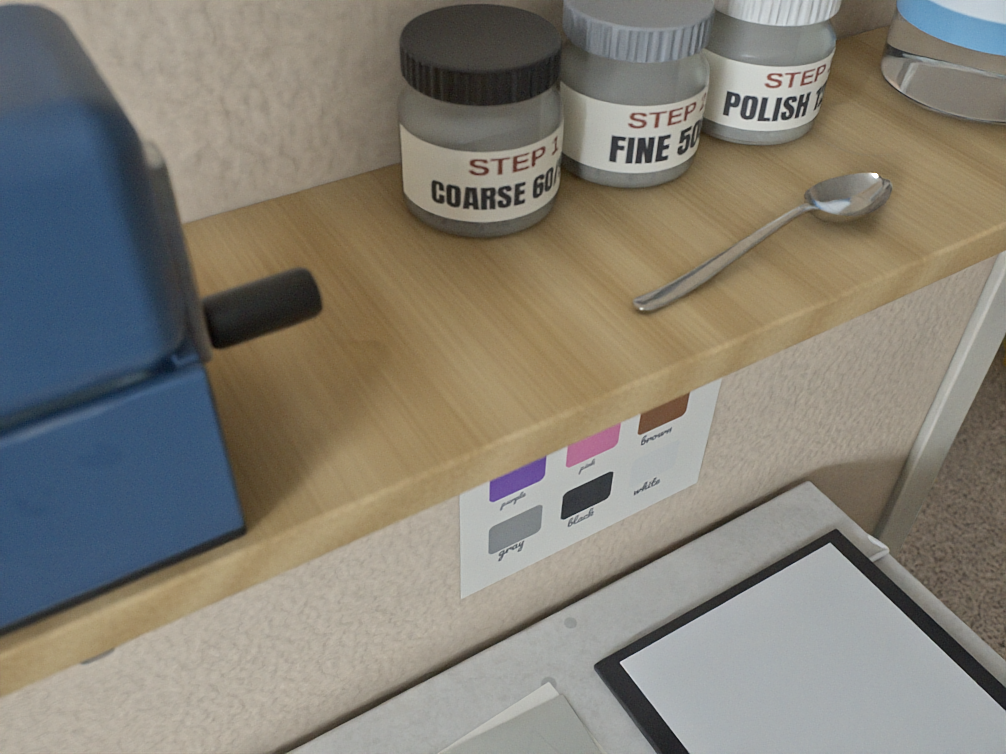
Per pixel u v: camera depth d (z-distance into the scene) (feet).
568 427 1.062
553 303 1.184
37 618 0.834
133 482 0.799
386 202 1.340
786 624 2.426
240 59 1.203
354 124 1.347
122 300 0.692
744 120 1.440
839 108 1.573
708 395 2.300
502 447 1.019
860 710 2.258
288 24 1.209
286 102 1.272
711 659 2.350
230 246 1.257
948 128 1.533
